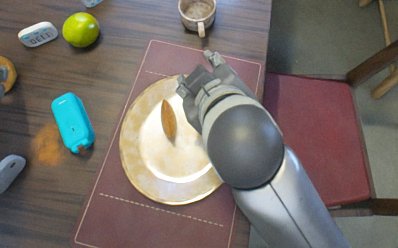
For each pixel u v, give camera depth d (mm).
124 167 585
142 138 623
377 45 1601
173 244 546
